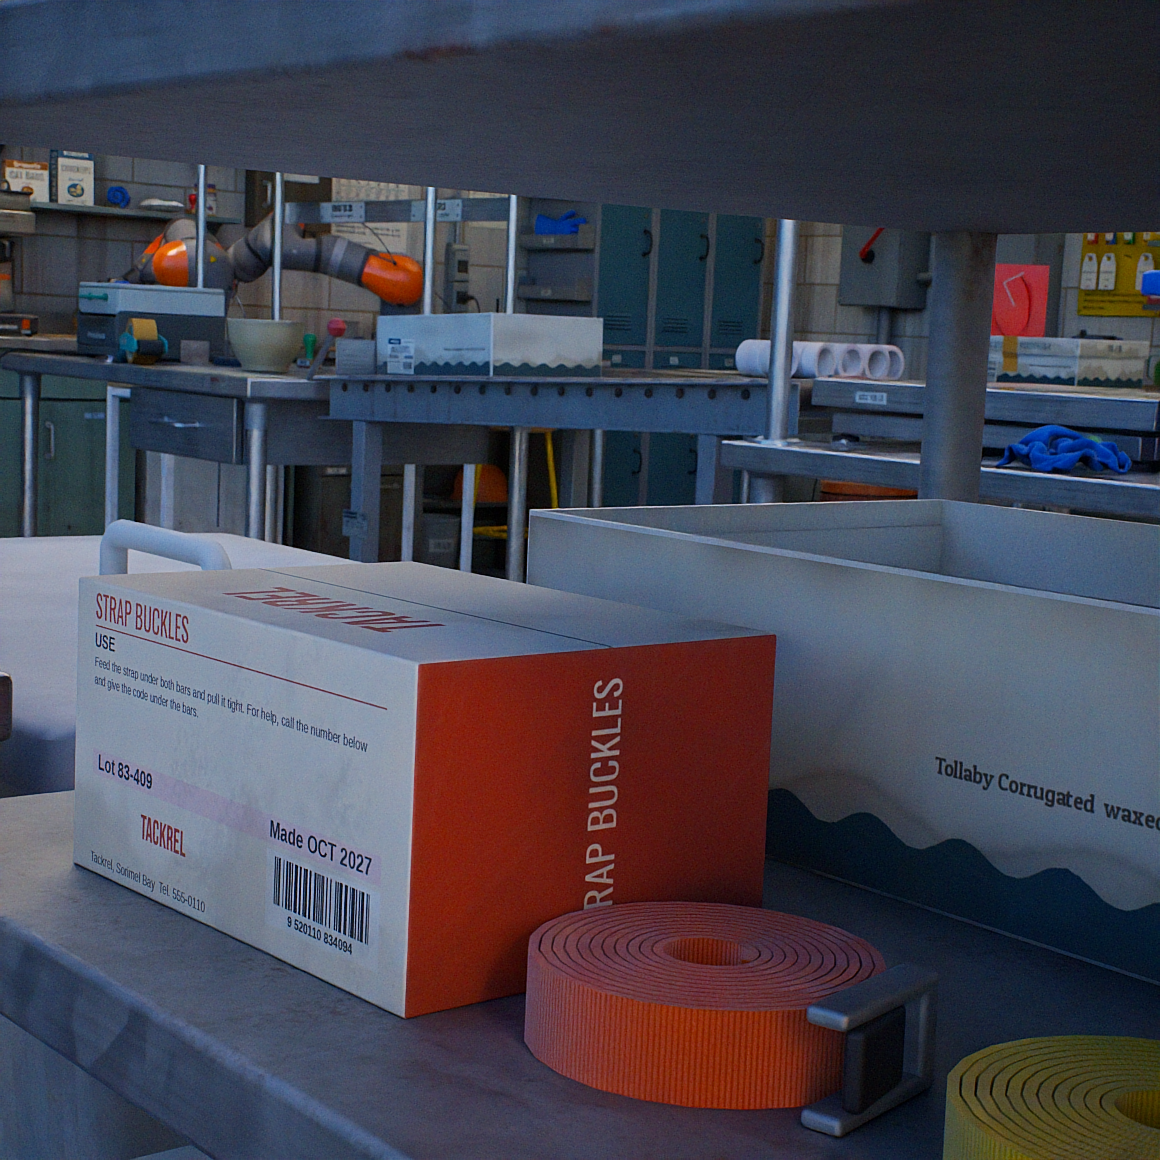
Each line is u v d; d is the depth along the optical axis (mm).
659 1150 510
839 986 559
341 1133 519
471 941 606
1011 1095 487
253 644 647
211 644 666
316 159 790
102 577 731
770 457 2911
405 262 7033
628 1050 542
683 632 662
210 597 693
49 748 930
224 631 659
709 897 665
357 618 660
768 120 564
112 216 7564
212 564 1280
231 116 631
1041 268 5846
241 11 534
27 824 797
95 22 598
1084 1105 483
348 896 612
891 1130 530
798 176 760
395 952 595
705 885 664
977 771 711
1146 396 2784
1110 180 725
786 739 781
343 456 4310
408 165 796
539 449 8490
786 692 780
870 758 748
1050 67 434
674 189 861
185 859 684
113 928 670
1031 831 694
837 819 762
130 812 710
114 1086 616
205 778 672
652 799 644
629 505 8597
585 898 632
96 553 1610
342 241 7066
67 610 1310
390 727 593
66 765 932
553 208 8536
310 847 627
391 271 7005
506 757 606
